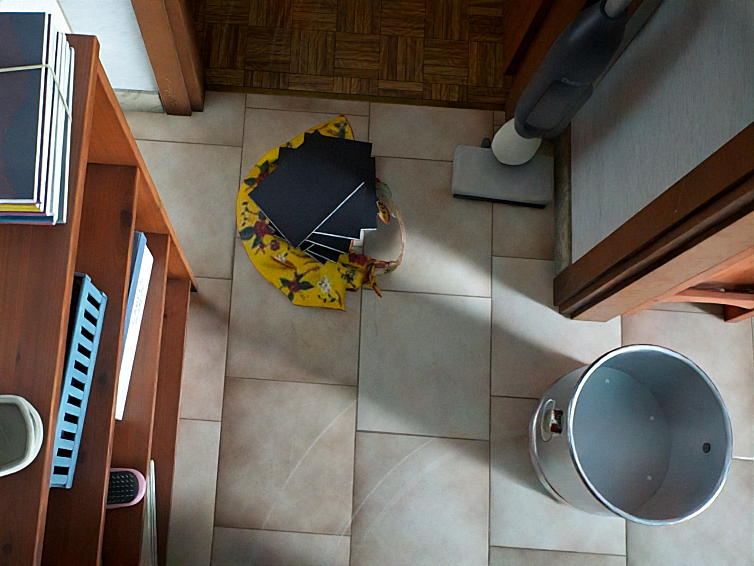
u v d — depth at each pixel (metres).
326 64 1.687
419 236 1.616
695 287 1.601
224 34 1.698
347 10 1.712
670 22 1.166
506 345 1.575
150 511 1.362
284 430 1.539
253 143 1.652
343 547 1.498
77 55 0.721
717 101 1.018
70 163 0.701
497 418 1.547
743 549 1.504
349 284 1.583
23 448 0.637
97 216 0.955
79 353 0.855
